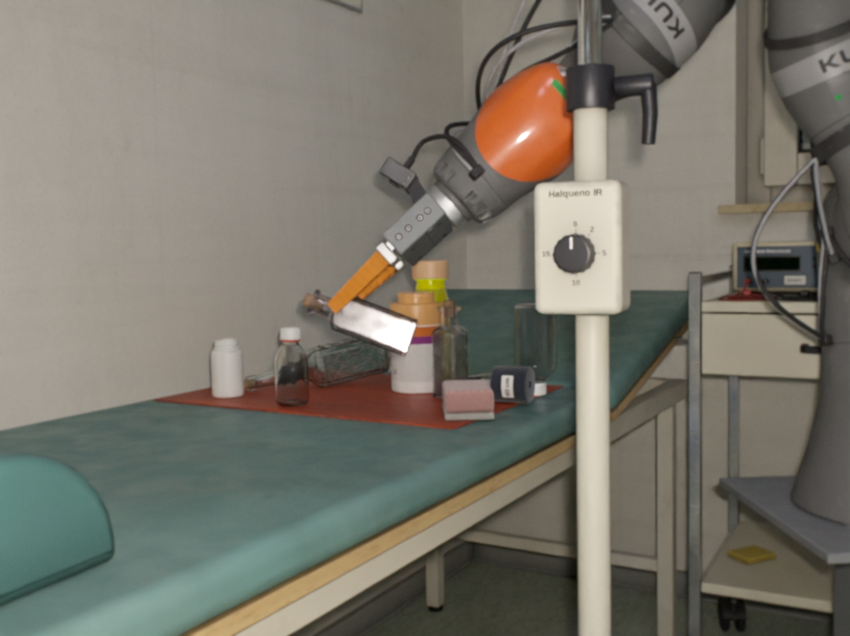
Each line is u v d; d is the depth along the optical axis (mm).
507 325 1789
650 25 1049
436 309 1364
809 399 1987
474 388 1164
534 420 1167
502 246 2334
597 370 869
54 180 1297
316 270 1830
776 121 2071
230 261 1614
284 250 1742
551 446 1208
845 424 1120
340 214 1897
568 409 1255
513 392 1247
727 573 1621
